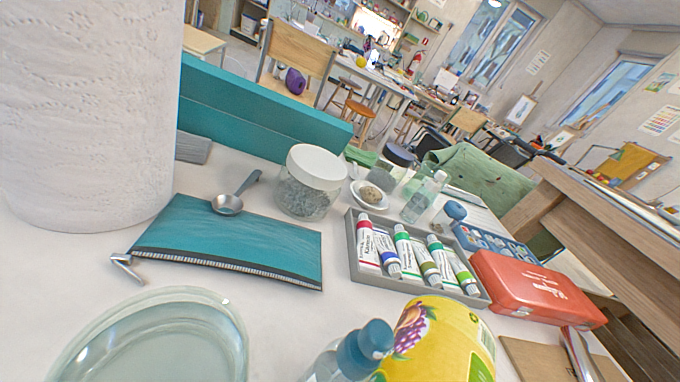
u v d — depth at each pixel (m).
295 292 0.224
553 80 5.268
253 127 0.338
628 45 4.214
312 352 0.191
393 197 0.451
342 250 0.291
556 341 0.330
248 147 0.355
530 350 0.289
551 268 2.353
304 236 0.276
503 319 0.318
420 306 0.199
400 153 0.413
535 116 5.426
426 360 0.151
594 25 4.701
